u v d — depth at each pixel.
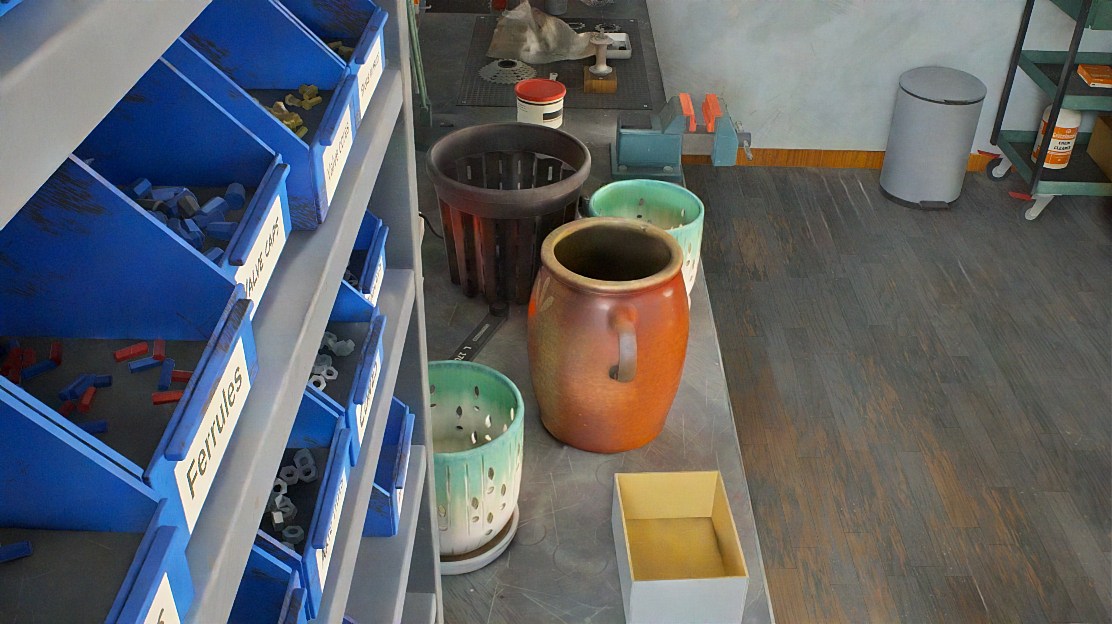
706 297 1.630
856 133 3.875
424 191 1.902
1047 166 3.648
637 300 1.192
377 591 0.733
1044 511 2.430
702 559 1.166
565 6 2.754
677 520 1.216
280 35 0.552
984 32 3.654
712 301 3.157
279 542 0.469
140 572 0.266
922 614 2.171
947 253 3.423
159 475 0.302
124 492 0.285
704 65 3.738
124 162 0.474
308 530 0.514
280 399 0.398
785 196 3.739
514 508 1.197
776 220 3.589
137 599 0.259
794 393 2.789
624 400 1.248
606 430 1.280
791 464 2.554
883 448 2.609
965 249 3.447
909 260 3.380
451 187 1.475
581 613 1.105
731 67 3.741
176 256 0.374
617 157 1.963
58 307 0.387
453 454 1.035
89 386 0.360
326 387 0.593
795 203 3.696
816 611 2.175
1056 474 2.537
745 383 2.822
